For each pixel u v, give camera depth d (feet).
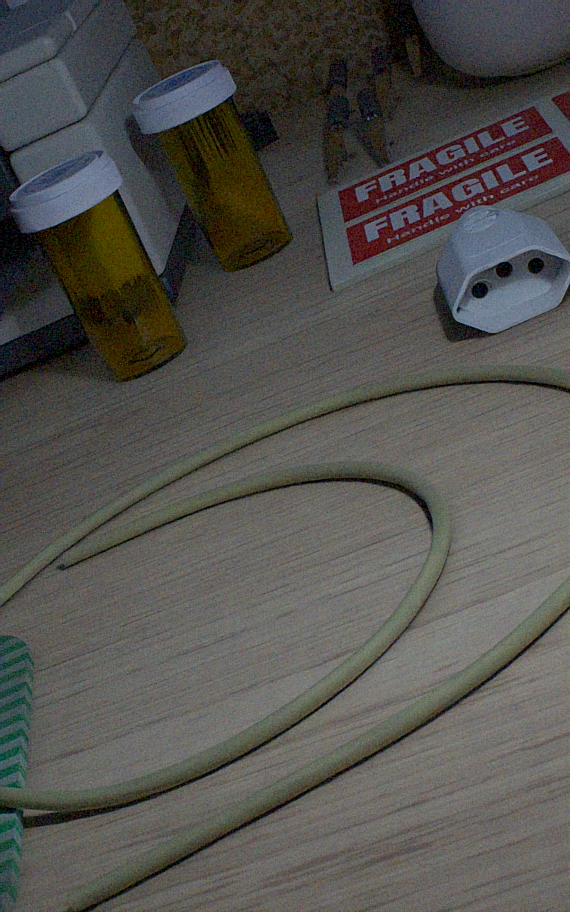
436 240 2.133
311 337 2.049
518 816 1.096
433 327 1.907
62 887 1.251
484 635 1.307
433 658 1.310
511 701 1.214
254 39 3.163
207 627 1.516
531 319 1.806
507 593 1.346
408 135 2.662
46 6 2.549
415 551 1.472
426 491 1.524
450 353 1.821
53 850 1.301
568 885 1.016
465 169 2.330
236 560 1.609
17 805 1.342
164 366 2.192
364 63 3.172
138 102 2.387
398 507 1.559
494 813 1.110
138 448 1.977
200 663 1.464
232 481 1.776
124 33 2.664
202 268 2.506
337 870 1.129
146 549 1.720
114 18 2.636
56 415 2.210
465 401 1.698
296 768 1.259
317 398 1.873
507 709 1.208
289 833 1.190
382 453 1.676
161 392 2.111
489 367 1.701
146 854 1.212
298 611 1.470
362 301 2.083
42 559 1.781
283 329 2.118
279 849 1.179
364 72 3.178
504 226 1.865
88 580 1.715
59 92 2.257
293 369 1.982
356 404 1.811
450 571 1.416
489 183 2.231
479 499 1.504
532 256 1.822
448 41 2.617
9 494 2.031
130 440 2.011
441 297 1.978
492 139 2.401
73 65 2.290
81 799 1.317
